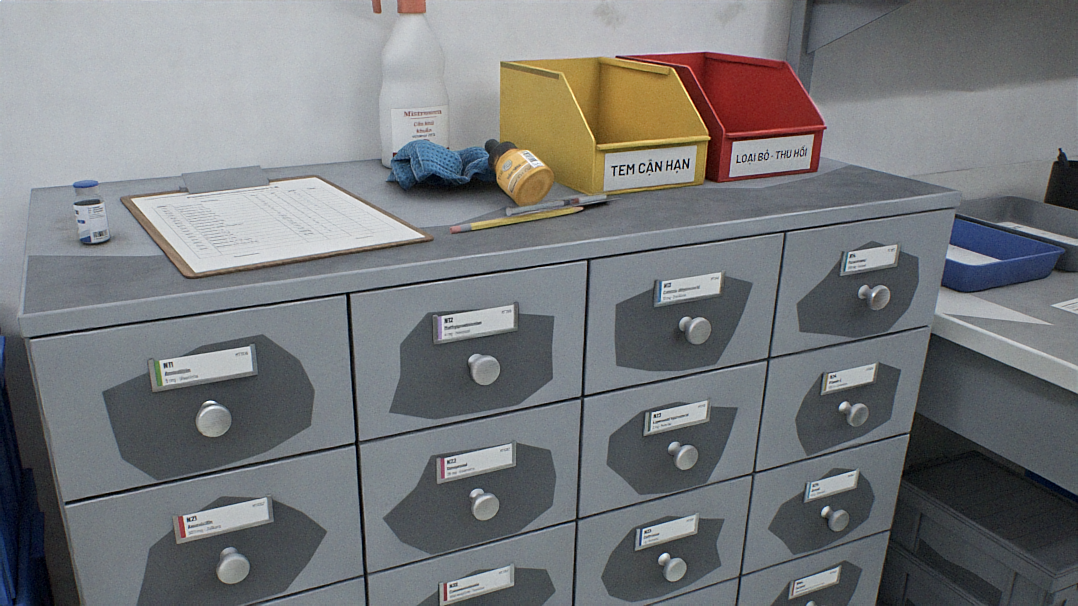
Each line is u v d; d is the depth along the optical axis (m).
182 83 1.072
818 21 1.324
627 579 1.012
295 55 1.113
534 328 0.841
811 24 1.337
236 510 0.782
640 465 0.958
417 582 0.892
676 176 1.022
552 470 0.911
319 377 0.770
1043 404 1.089
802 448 1.053
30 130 1.025
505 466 0.882
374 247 0.804
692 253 0.885
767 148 1.060
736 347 0.954
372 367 0.787
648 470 0.965
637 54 1.303
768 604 1.131
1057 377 1.036
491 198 0.984
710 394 0.962
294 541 0.818
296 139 1.149
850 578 1.181
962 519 1.429
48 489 1.180
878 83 1.504
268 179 1.045
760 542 1.082
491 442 0.868
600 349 0.881
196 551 0.781
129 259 0.782
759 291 0.939
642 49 1.304
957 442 1.947
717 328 0.933
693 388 0.949
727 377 0.964
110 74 1.038
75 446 0.706
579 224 0.884
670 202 0.965
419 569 0.887
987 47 1.575
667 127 1.084
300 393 0.768
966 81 1.583
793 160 1.082
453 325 0.804
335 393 0.781
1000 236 1.371
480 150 1.002
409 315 0.784
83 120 1.043
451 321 0.802
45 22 0.994
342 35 1.127
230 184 1.014
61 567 1.225
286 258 0.772
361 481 0.826
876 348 1.043
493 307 0.815
